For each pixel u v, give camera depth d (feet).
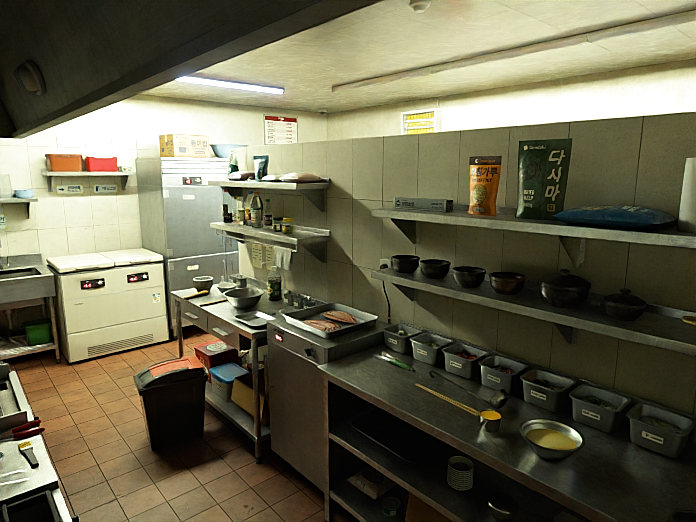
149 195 15.942
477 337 7.271
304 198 10.291
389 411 6.096
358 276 9.231
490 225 5.867
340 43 9.920
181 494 8.453
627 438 5.288
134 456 9.581
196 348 11.806
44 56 5.277
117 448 9.858
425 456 6.603
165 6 2.859
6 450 5.283
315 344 7.613
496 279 6.116
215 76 13.352
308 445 8.138
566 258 6.077
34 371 13.661
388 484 7.534
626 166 5.424
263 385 10.926
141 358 14.613
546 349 6.434
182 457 9.548
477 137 6.857
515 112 14.883
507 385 6.273
